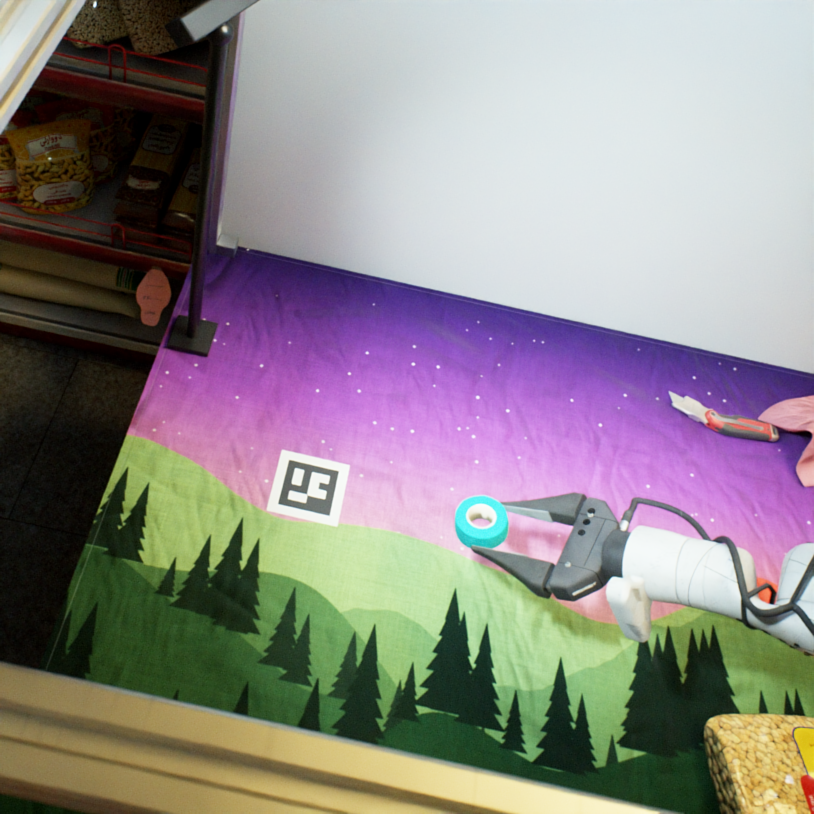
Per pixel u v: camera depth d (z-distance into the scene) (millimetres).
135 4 1426
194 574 1154
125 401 2096
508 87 1158
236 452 1269
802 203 1222
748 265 1332
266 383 1346
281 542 1196
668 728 1115
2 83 429
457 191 1318
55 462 1979
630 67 1103
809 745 1078
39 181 1749
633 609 919
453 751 1066
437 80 1169
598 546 994
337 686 1093
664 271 1373
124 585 1133
